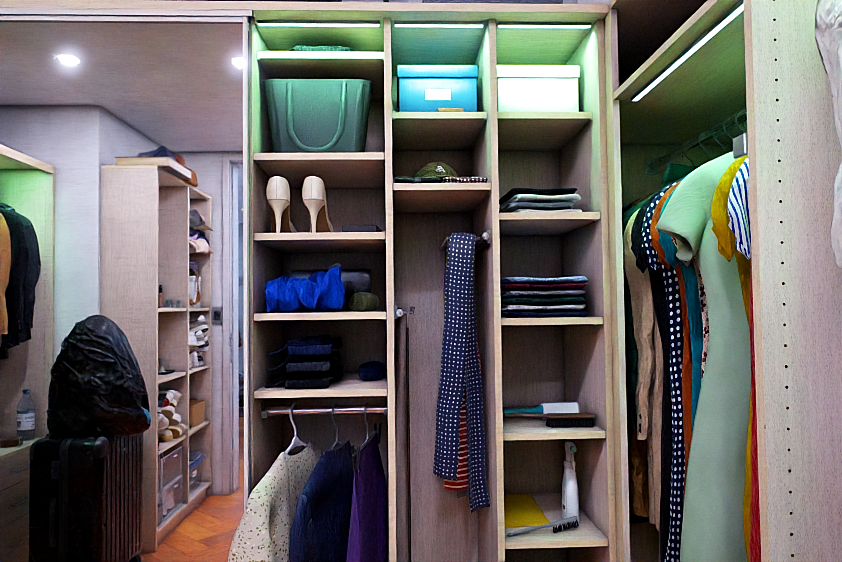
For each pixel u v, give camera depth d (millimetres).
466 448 1785
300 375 1694
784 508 970
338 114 1728
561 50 1904
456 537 2051
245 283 1595
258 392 1630
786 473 972
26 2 1592
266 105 1832
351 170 1798
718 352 1287
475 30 1757
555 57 1958
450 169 1821
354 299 1800
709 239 1296
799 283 984
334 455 1709
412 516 2048
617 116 1638
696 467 1297
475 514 2057
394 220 2080
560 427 1726
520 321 1667
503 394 2075
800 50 998
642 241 1618
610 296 1672
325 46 1740
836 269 987
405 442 2055
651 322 1660
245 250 1598
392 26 1725
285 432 2039
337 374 1794
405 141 1967
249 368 1603
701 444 1293
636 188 2107
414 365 2066
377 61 1748
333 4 1627
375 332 2064
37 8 1593
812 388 979
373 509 1780
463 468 1776
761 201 986
